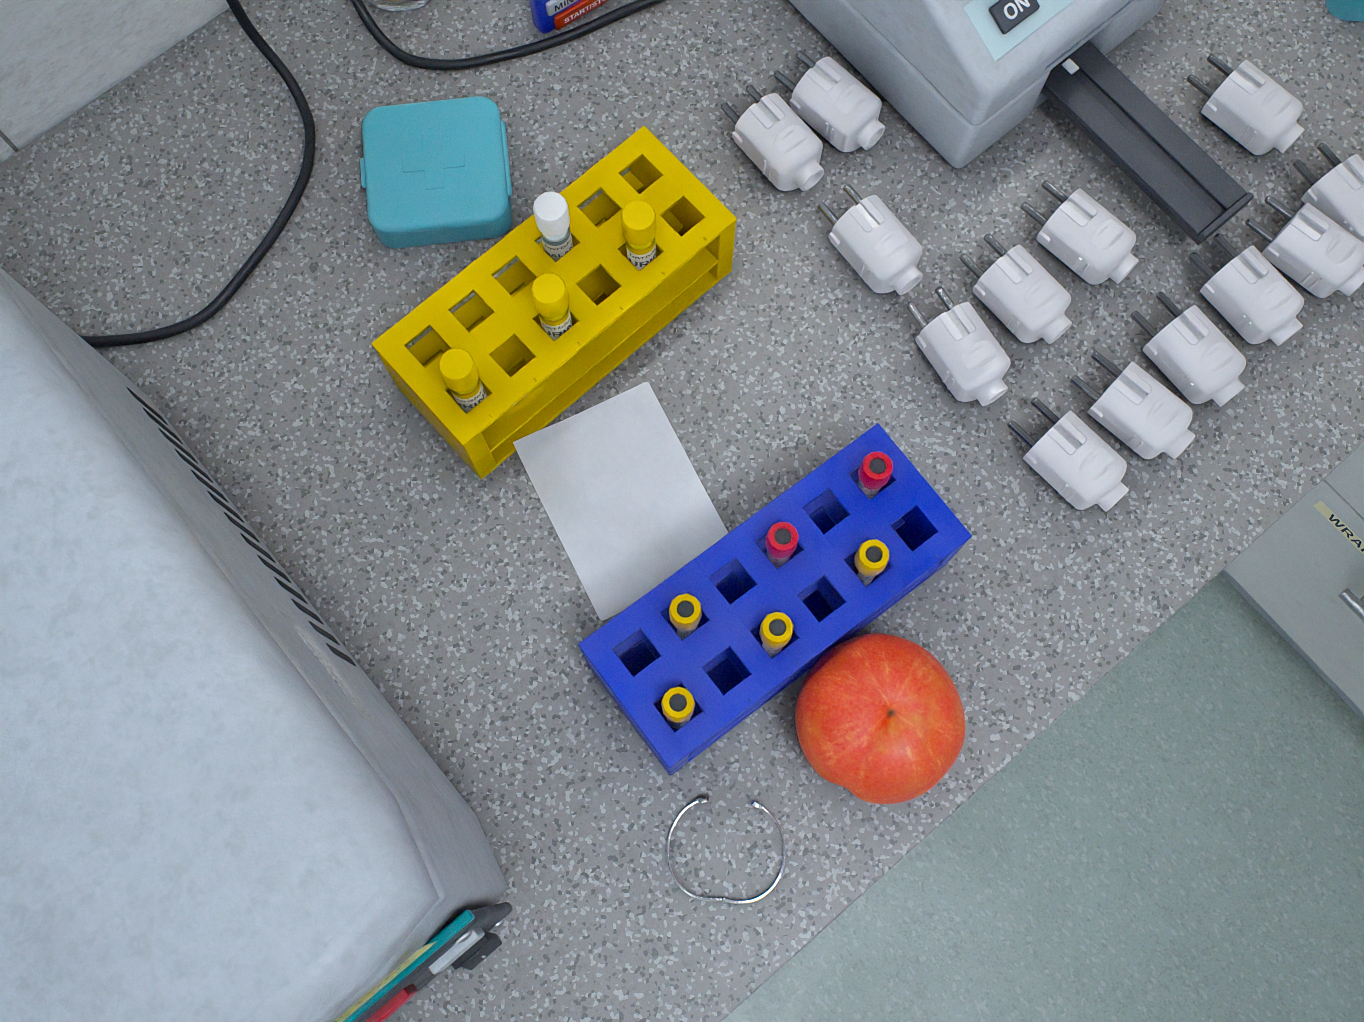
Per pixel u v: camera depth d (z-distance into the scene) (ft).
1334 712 5.282
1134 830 5.163
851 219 2.421
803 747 2.146
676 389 2.458
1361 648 4.500
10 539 1.557
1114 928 5.071
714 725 2.090
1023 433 2.366
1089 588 2.364
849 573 2.152
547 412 2.432
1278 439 2.436
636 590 2.360
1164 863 5.132
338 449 2.427
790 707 2.309
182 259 2.522
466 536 2.386
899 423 2.442
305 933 1.444
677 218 2.434
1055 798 5.194
